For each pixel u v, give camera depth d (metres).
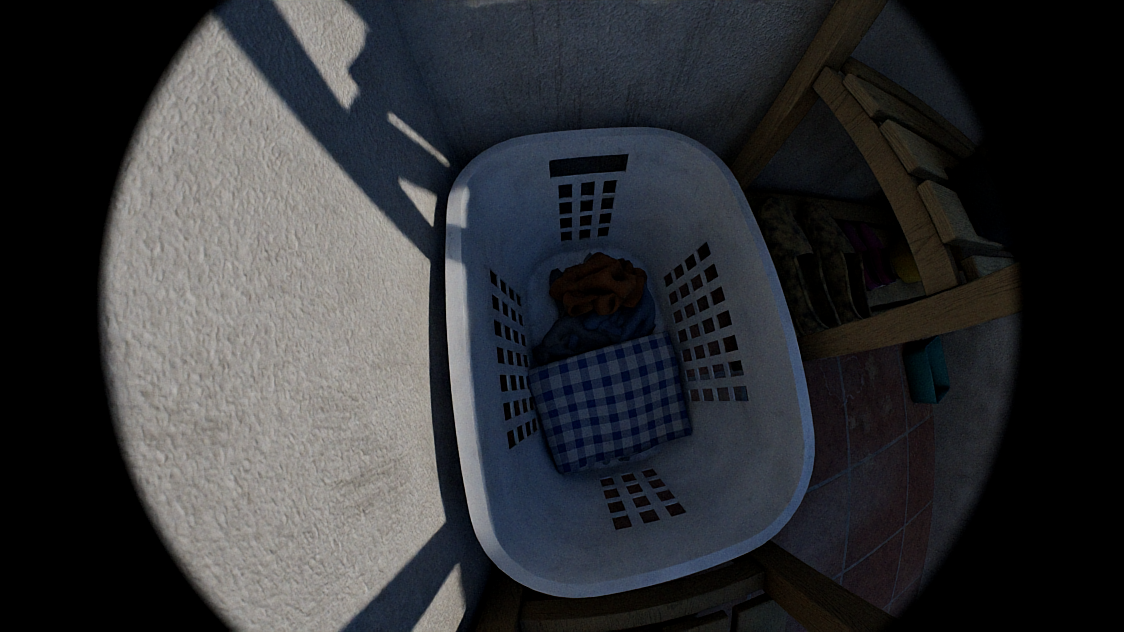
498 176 0.338
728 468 0.305
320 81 0.108
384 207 0.201
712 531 0.223
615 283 0.412
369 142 0.172
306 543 0.080
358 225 0.167
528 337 0.481
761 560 0.233
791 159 0.408
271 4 0.053
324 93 0.114
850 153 0.361
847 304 0.372
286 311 0.104
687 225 0.398
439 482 0.240
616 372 0.413
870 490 0.385
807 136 0.346
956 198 0.110
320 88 0.110
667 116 0.344
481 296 0.309
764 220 0.431
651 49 0.243
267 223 0.091
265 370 0.087
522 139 0.319
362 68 0.145
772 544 0.256
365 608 0.093
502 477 0.257
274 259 0.097
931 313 0.127
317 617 0.062
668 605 0.213
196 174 0.050
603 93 0.307
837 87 0.174
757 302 0.285
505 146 0.316
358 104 0.150
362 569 0.107
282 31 0.068
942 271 0.116
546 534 0.253
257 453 0.073
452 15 0.187
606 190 0.515
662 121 0.354
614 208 0.447
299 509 0.084
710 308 0.371
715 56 0.242
